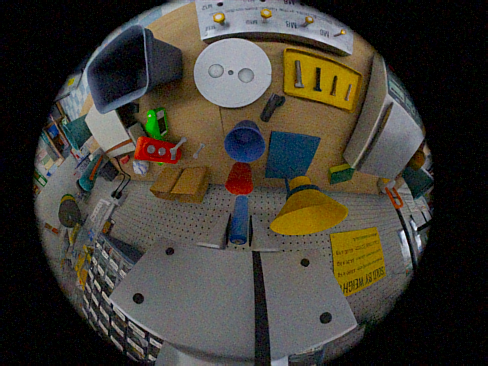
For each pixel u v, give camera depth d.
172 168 0.422
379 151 0.111
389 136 0.071
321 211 0.201
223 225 0.105
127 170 0.502
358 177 0.284
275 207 0.381
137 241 0.322
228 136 0.219
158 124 0.235
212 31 0.061
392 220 0.191
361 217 0.278
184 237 0.337
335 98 0.134
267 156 0.324
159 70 0.091
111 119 0.169
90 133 0.201
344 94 0.114
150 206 0.434
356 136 0.160
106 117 0.158
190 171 0.396
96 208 0.452
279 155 0.304
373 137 0.110
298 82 0.134
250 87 0.150
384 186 0.205
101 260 0.138
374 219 0.246
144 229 0.359
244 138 0.285
